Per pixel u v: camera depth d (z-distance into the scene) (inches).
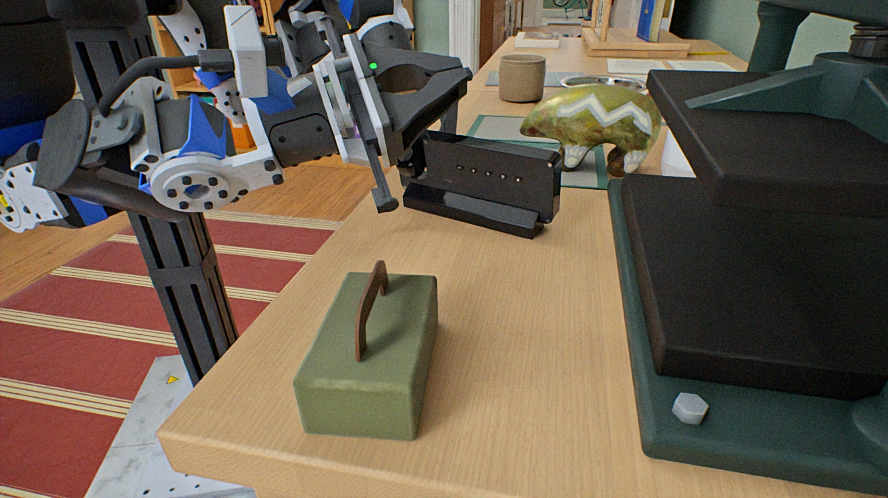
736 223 17.33
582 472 10.96
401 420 11.27
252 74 11.09
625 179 21.07
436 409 12.55
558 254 19.16
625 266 16.90
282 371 13.78
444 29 116.87
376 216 22.20
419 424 12.15
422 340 12.20
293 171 125.55
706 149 11.00
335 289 17.24
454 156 20.60
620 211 20.56
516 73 38.46
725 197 9.85
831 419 11.16
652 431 10.96
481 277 17.81
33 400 59.48
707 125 12.57
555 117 25.09
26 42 14.31
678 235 16.61
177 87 124.90
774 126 12.44
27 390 60.90
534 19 402.29
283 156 13.14
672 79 17.51
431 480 10.84
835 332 12.21
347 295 13.78
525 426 12.06
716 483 10.70
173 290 24.75
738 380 11.89
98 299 77.46
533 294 16.86
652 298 13.60
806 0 14.16
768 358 11.47
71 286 80.70
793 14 17.79
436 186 22.19
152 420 33.03
